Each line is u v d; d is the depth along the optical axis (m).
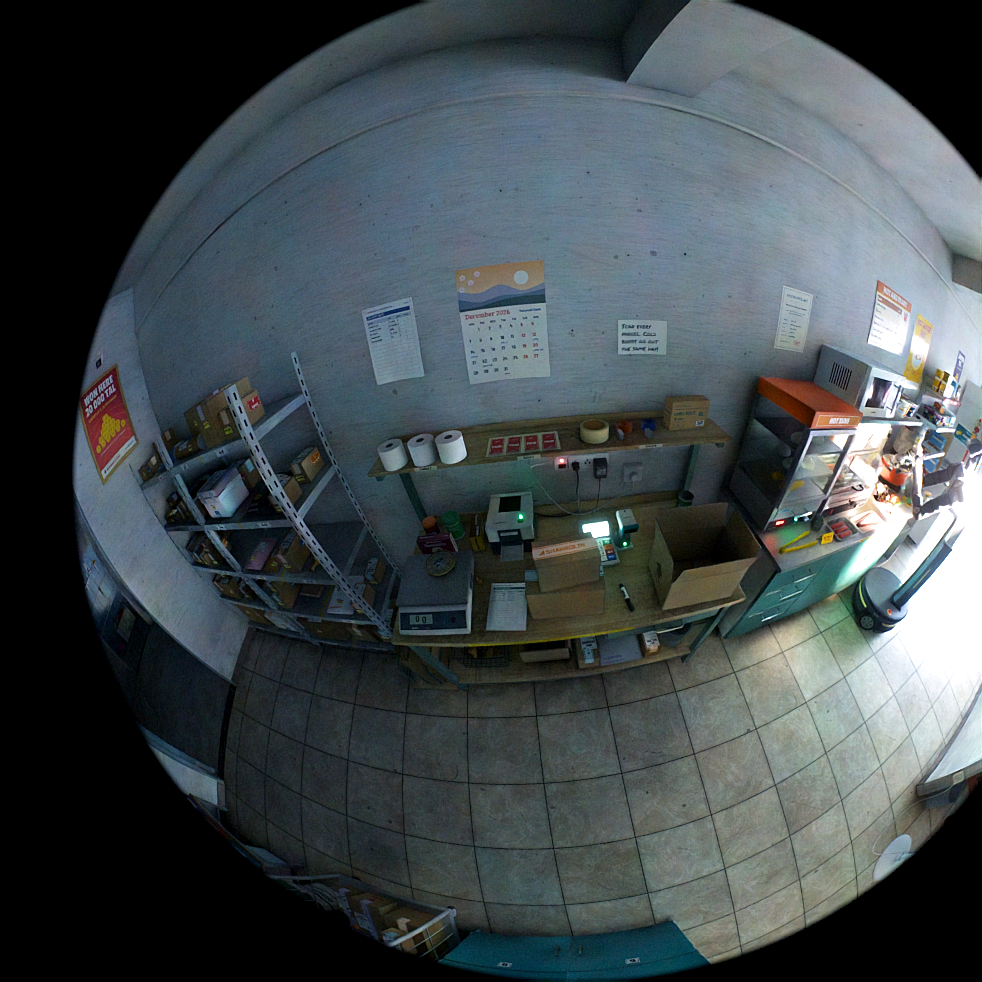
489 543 1.307
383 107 0.293
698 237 0.799
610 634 1.074
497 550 1.227
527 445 1.043
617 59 0.285
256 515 0.795
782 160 0.540
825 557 1.154
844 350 1.034
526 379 1.070
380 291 0.769
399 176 0.526
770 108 0.356
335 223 0.557
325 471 1.039
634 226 0.771
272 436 0.963
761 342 1.071
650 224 0.768
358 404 0.996
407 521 1.394
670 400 1.062
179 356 0.494
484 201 0.660
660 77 0.314
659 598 1.039
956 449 1.630
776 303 0.962
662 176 0.651
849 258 0.792
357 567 1.524
